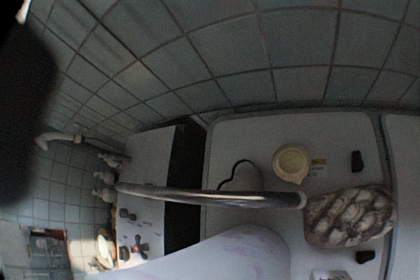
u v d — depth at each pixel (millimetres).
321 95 297
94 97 257
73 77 166
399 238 201
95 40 119
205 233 316
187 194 162
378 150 267
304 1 116
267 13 140
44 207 264
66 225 380
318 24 144
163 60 208
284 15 140
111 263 468
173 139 352
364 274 204
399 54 140
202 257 107
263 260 140
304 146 315
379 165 259
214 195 152
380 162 260
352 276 211
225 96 327
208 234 314
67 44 89
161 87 277
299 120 333
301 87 281
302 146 300
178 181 367
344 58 192
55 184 360
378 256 207
